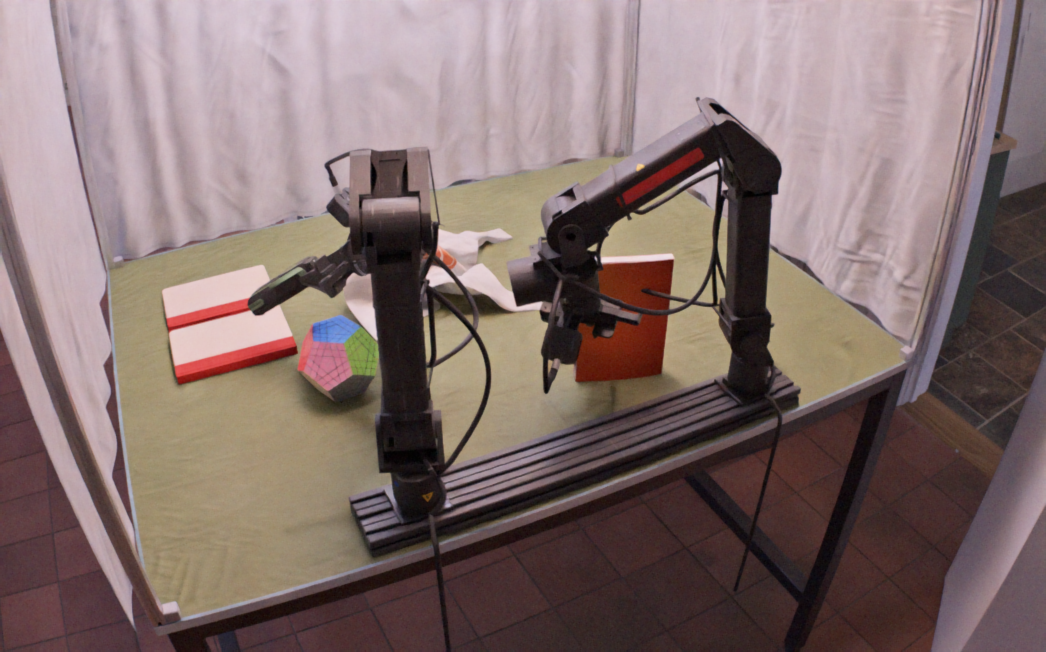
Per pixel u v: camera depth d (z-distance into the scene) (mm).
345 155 1161
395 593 2039
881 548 2117
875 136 1356
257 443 1195
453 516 1042
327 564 1005
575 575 2095
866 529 2182
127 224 1629
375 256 873
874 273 1464
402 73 1771
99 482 773
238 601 946
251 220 1759
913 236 1328
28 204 895
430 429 991
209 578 973
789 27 1493
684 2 1744
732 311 1158
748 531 1925
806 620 1757
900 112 1302
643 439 1164
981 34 1054
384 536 1010
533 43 1857
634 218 1803
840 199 1477
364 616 1972
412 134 1851
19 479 2305
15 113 855
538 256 1090
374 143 1812
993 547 1545
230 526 1052
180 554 1003
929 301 1300
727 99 1704
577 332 1129
